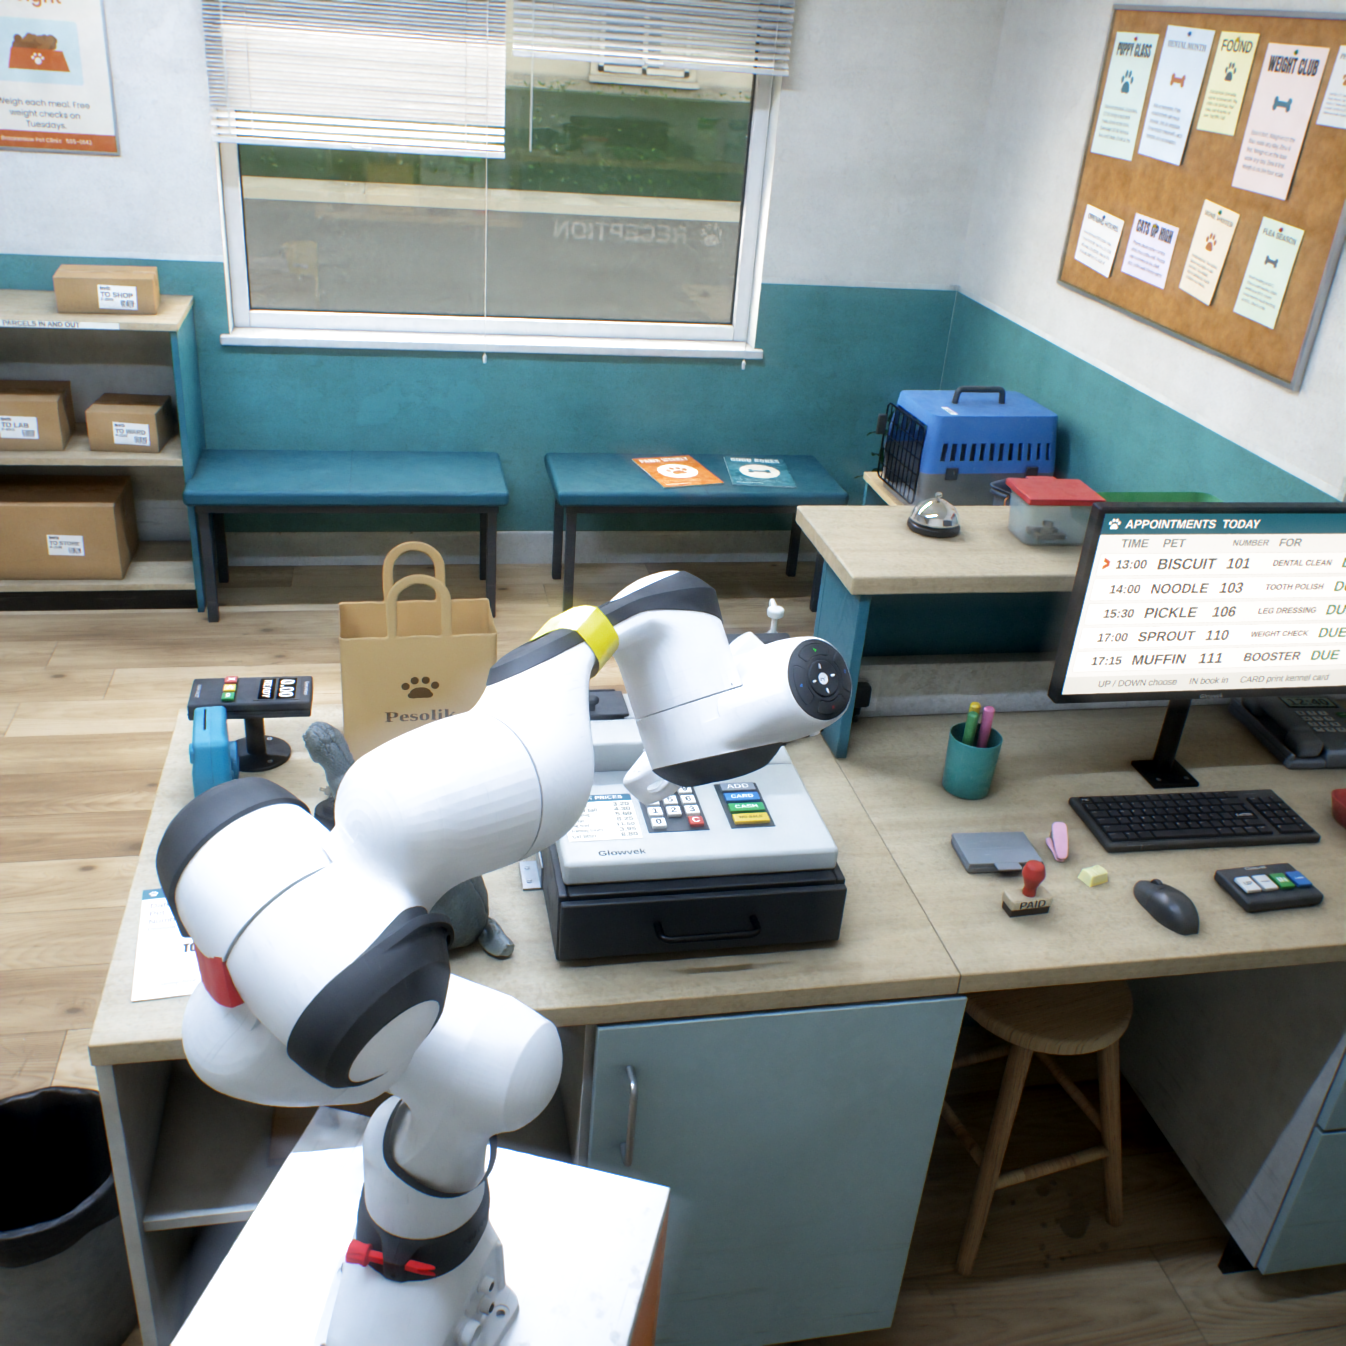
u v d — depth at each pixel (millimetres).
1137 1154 2372
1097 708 2279
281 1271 1279
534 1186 1393
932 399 3718
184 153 3779
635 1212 1373
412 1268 1151
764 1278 1811
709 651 1069
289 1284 1267
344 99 3743
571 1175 1409
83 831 2996
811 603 4398
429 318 4228
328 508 3891
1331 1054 1887
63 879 2836
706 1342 1852
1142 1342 2030
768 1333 1871
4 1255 1673
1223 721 2276
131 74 3660
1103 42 3502
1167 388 3254
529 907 1669
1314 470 2743
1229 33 2959
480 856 833
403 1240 1160
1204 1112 2191
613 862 1548
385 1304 1156
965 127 4192
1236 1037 2102
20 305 3679
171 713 3493
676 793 1688
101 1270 1791
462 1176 1145
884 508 2179
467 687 1917
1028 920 1725
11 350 3910
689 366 4377
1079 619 1852
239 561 4373
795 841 1612
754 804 1668
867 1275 1854
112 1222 1778
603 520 4575
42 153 3707
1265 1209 2041
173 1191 1624
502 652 3961
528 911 1662
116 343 3960
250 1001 788
